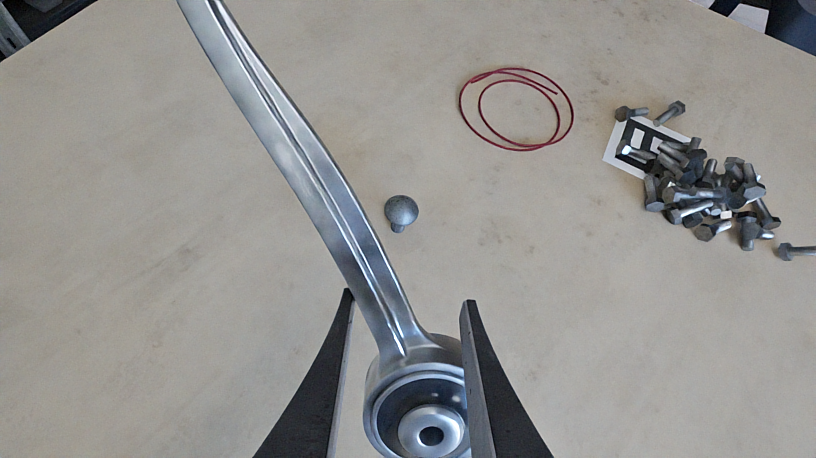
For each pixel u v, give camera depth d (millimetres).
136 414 336
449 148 492
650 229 477
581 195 486
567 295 428
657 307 435
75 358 348
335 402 122
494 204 465
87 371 345
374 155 474
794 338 439
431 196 460
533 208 470
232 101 483
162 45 507
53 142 432
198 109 472
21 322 355
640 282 445
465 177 477
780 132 574
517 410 126
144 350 357
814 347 437
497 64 564
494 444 117
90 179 419
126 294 375
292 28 546
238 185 437
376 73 530
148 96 472
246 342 370
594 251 455
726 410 396
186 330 368
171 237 404
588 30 619
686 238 477
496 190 474
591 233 465
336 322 148
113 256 389
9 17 801
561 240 456
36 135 433
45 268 377
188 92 481
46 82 463
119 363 351
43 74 467
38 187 409
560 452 362
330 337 142
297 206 435
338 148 473
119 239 396
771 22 776
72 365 346
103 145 438
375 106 506
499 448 115
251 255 406
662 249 467
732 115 577
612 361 404
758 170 538
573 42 603
